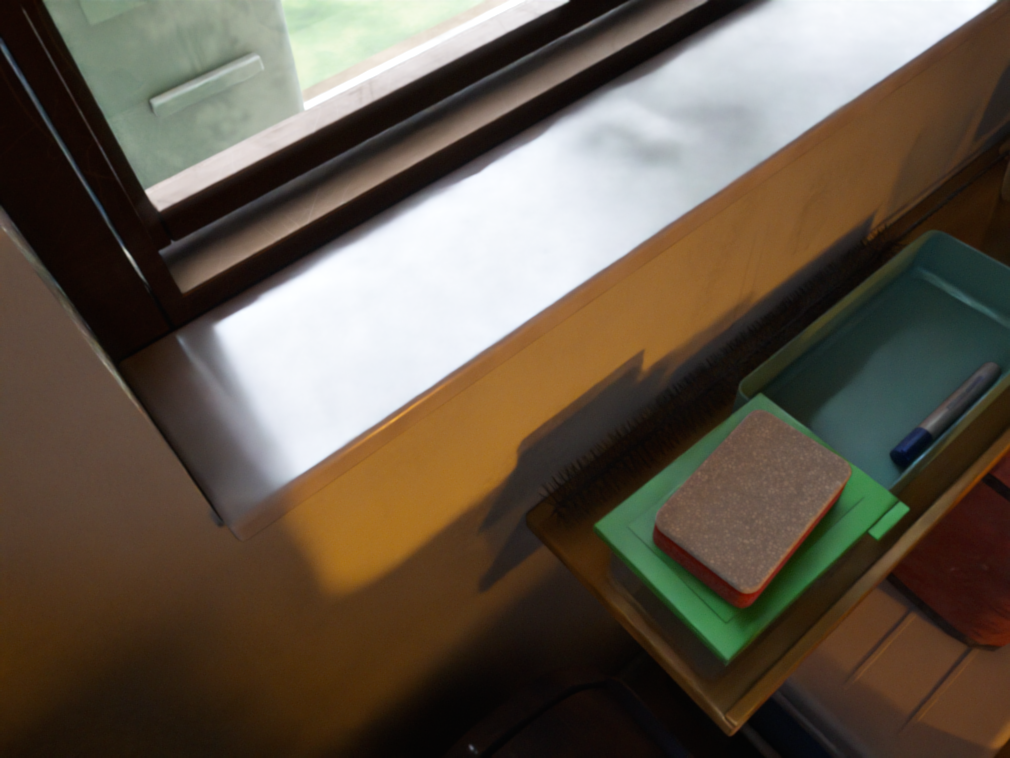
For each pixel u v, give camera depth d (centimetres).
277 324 42.3
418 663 64.1
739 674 51.6
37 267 29.3
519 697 66.9
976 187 77.0
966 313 67.5
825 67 52.6
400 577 52.9
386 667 60.4
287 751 57.8
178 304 42.1
